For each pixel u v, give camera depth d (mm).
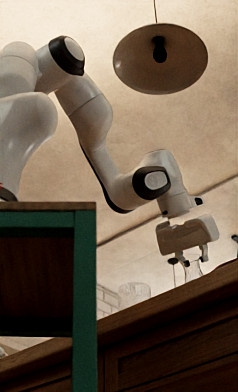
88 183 4451
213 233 1645
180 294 1278
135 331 1363
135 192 1634
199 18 3333
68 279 1096
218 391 1395
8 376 1573
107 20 3336
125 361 1367
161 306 1298
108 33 3408
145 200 1646
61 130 4017
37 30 3375
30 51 1441
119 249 5093
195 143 4143
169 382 1248
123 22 3349
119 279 5523
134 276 5487
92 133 1629
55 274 1081
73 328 818
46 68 1500
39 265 1057
